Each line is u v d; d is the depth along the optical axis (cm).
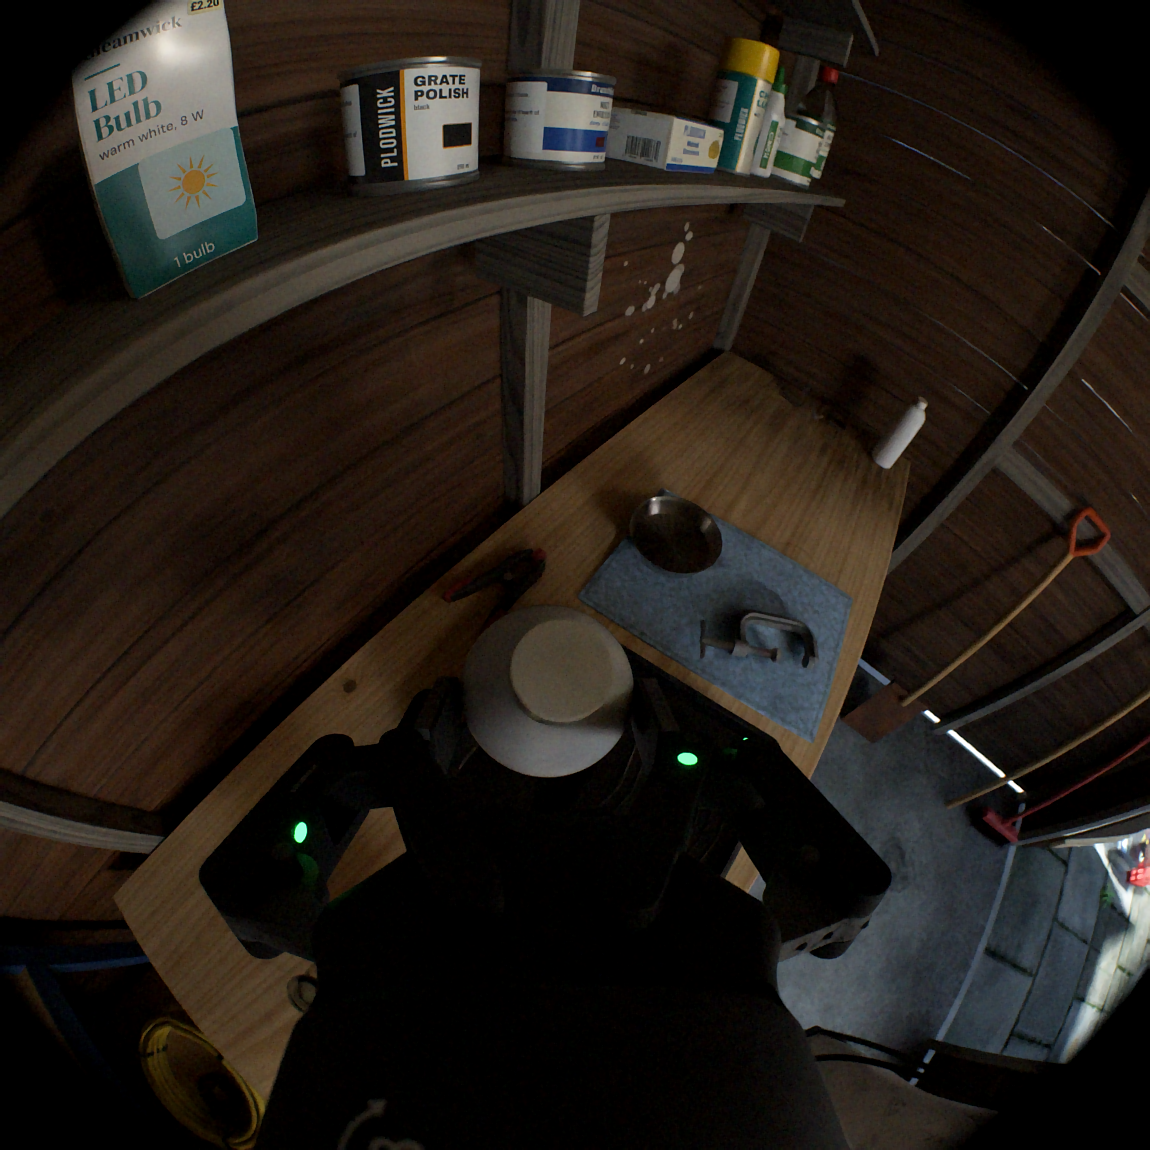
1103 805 72.8
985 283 58.1
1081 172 24.2
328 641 57.5
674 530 70.9
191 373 24.0
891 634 137.2
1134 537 54.8
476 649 14.8
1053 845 90.5
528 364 51.3
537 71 16.1
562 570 66.7
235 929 5.4
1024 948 80.0
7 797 15.7
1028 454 72.1
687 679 58.7
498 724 13.2
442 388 48.2
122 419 20.8
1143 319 31.1
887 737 139.5
